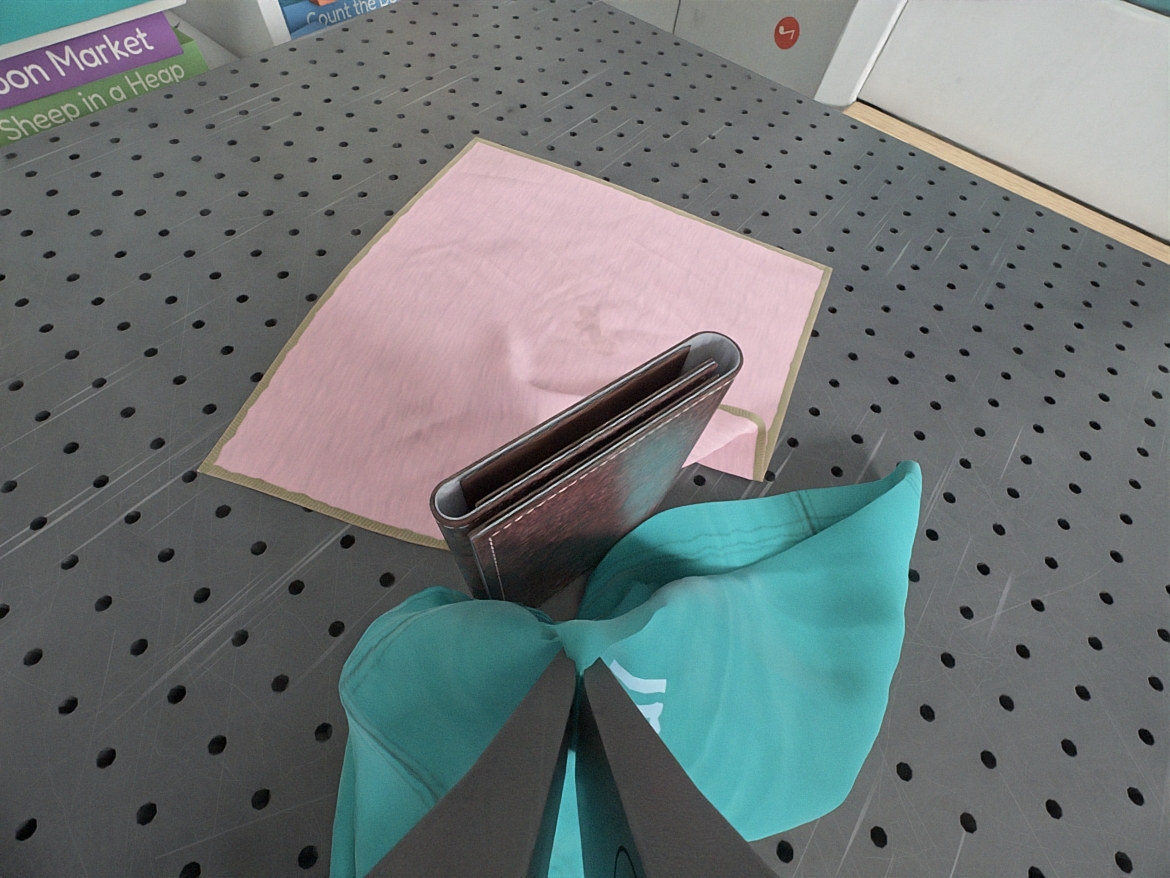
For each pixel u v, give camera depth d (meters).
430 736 0.126
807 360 0.280
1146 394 0.288
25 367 0.239
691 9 1.023
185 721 0.177
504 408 0.239
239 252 0.285
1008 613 0.219
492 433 0.239
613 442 0.108
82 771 0.168
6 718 0.173
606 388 0.115
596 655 0.088
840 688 0.181
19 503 0.208
